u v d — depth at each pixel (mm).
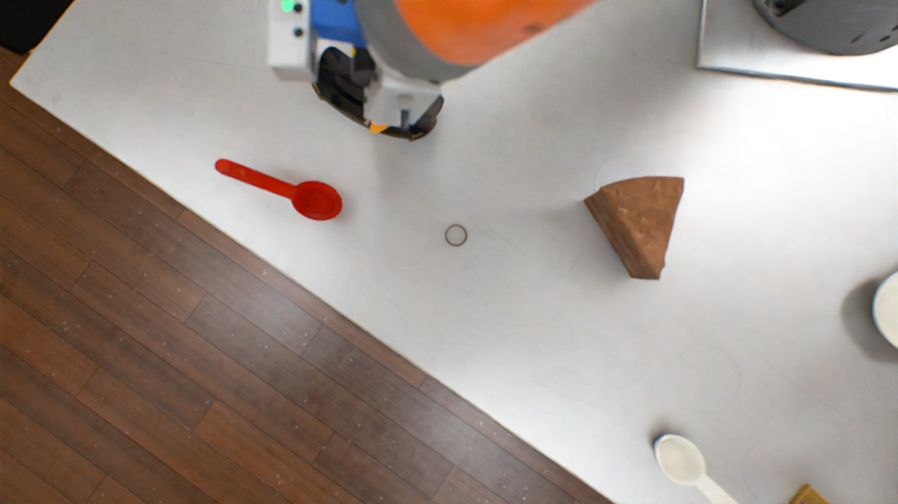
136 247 1332
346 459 1284
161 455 1284
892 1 424
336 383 1301
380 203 486
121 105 494
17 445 1286
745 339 475
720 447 466
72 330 1313
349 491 1277
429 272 480
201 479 1279
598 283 479
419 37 219
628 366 472
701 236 483
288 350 1309
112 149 490
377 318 476
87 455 1284
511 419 468
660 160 490
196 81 497
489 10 168
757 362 473
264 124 493
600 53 500
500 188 487
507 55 499
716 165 490
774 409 469
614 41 501
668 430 467
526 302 478
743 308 477
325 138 492
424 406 1296
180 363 1305
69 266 1328
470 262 481
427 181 488
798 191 488
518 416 468
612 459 465
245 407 1295
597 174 489
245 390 1299
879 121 494
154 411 1294
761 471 464
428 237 483
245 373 1303
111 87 496
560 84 497
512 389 470
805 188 488
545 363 472
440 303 477
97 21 502
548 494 1277
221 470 1281
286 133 492
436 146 491
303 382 1301
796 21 473
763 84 497
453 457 1285
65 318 1315
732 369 472
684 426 467
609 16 503
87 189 1346
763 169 489
